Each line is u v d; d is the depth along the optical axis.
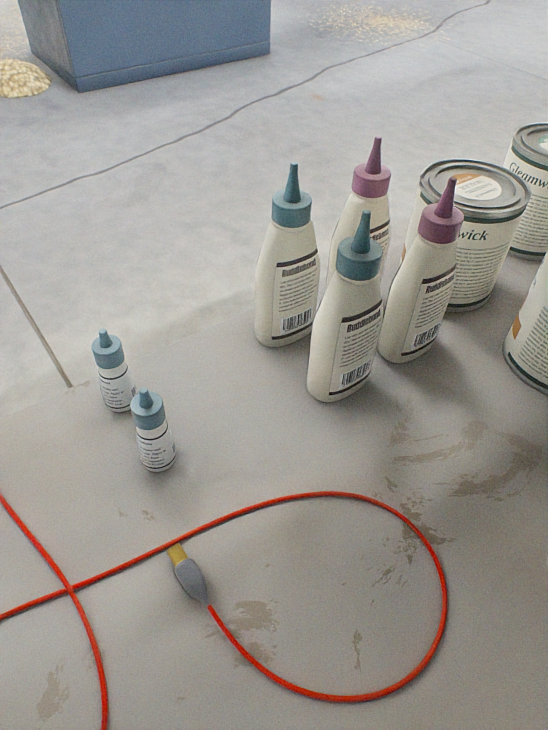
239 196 1.153
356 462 0.459
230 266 0.983
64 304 0.899
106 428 0.477
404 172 1.247
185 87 1.567
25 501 0.426
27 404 0.752
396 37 1.947
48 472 0.445
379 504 0.429
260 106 1.487
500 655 0.358
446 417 0.495
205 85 1.581
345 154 1.302
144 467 0.449
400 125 1.425
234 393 0.508
